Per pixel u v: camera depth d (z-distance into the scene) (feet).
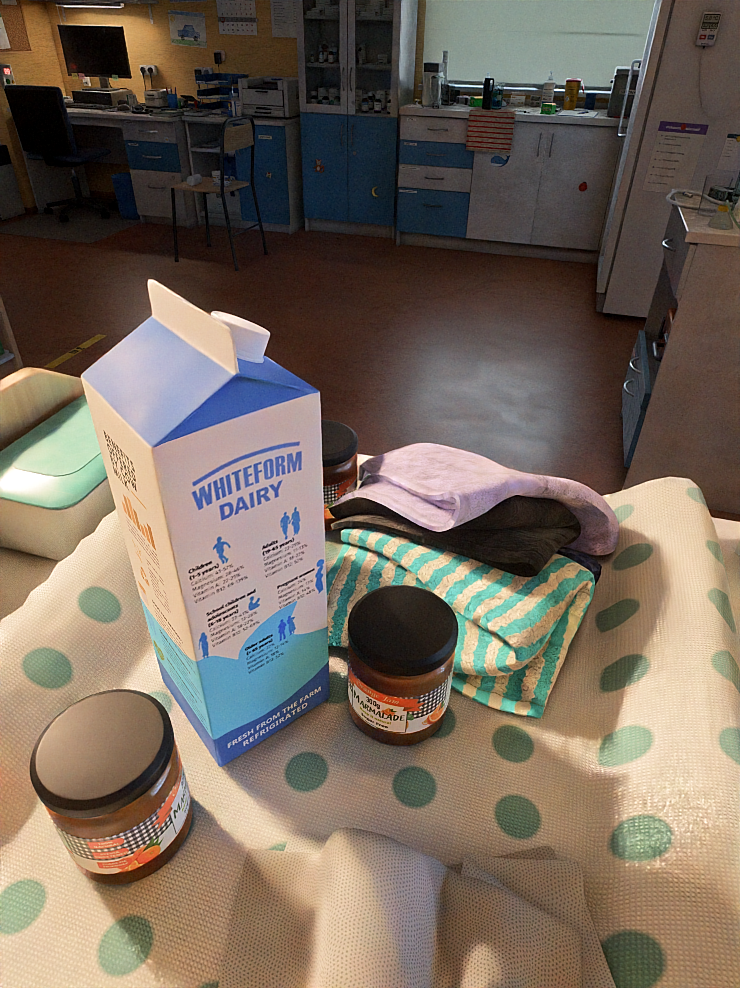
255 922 1.047
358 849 1.008
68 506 1.734
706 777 1.141
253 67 15.684
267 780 1.251
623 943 1.010
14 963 1.002
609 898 1.083
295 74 15.504
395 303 12.082
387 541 1.597
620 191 10.483
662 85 9.559
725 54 9.159
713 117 9.596
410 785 1.247
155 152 15.246
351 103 14.172
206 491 0.920
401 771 1.273
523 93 14.091
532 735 1.348
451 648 1.201
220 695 1.158
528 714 1.359
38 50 16.296
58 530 1.769
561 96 14.218
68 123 15.102
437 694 1.245
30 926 1.045
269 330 10.909
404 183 14.376
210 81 15.477
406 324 11.244
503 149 13.345
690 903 0.993
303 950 0.995
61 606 1.449
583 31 13.436
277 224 15.947
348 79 13.928
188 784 1.244
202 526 0.946
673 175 10.144
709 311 5.949
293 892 1.076
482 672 1.383
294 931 1.028
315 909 1.024
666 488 1.857
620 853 1.121
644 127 9.940
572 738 1.342
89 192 18.636
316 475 1.047
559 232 14.019
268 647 1.180
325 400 8.921
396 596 1.296
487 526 1.539
